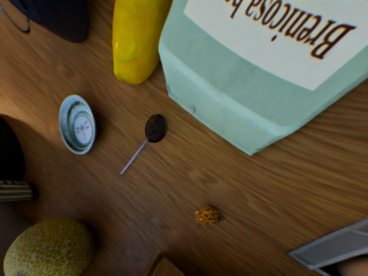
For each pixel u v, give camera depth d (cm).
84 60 24.3
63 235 23.2
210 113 14.8
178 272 16.8
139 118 22.0
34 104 31.6
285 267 18.0
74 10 19.4
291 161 15.9
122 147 24.4
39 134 33.2
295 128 10.8
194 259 22.6
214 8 11.6
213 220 19.0
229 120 13.5
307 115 10.5
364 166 14.6
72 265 23.4
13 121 35.9
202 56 12.2
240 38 11.2
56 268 22.0
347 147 14.7
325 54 10.0
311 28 10.1
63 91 27.5
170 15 12.8
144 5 14.7
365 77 9.8
